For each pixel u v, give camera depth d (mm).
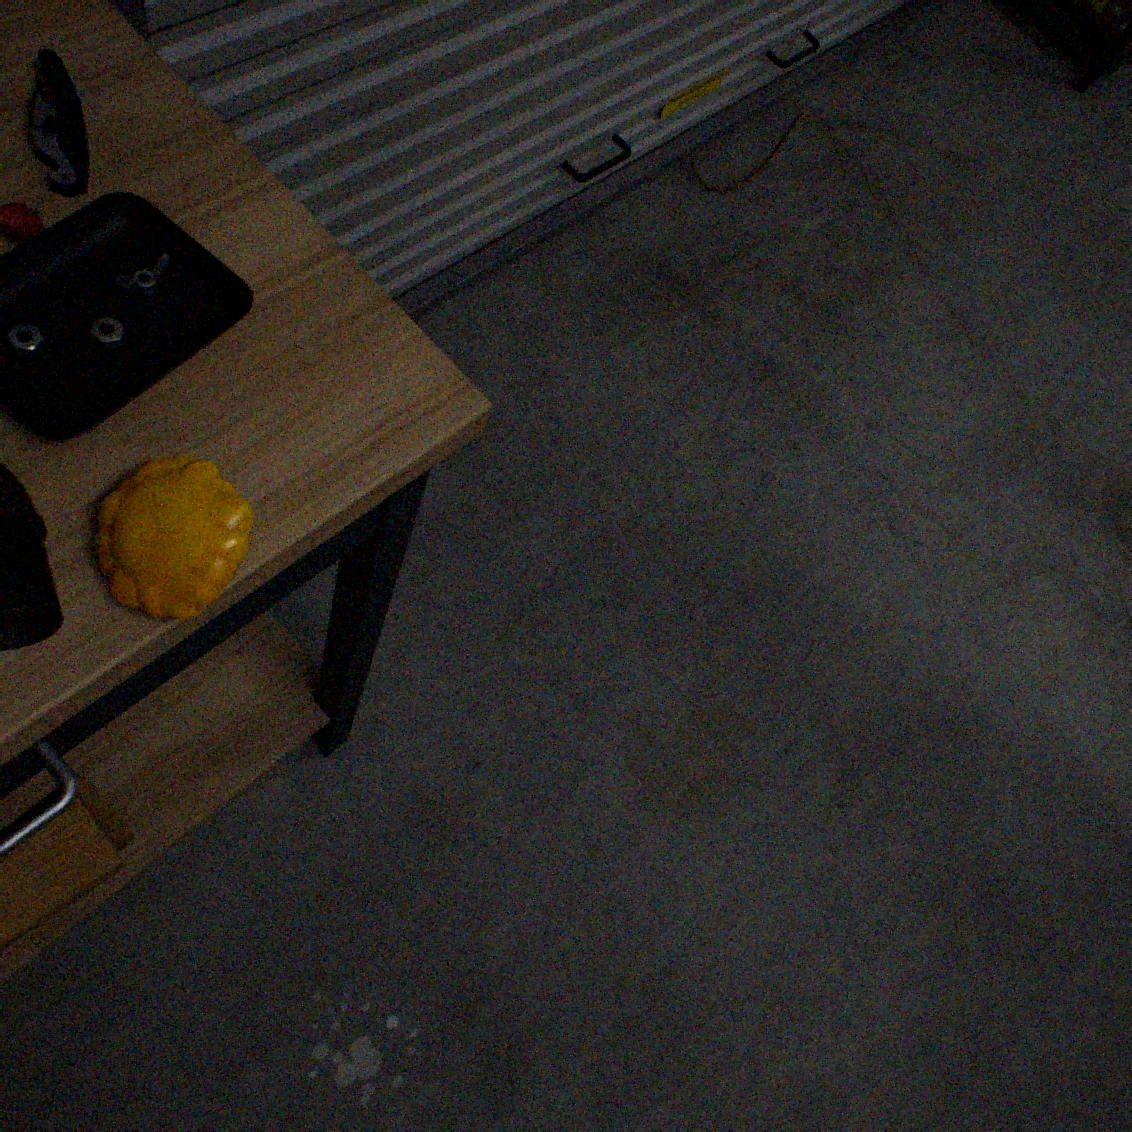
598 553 1693
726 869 1532
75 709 540
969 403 2096
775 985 1481
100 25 701
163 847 1160
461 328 1800
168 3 933
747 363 1963
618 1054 1380
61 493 560
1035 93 2639
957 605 1869
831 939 1534
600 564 1685
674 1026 1416
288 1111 1243
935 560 1897
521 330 1837
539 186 1804
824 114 2348
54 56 662
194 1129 1208
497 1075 1326
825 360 2027
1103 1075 1572
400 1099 1283
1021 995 1587
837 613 1783
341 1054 1284
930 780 1699
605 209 2022
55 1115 1175
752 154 2218
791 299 2069
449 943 1375
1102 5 2648
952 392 2094
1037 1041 1563
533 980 1387
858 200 2258
